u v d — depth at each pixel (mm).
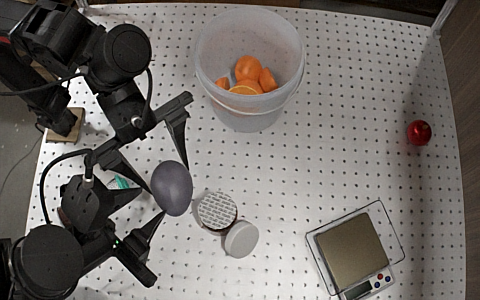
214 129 832
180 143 530
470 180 748
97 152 503
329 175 797
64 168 805
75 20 426
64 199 370
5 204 1538
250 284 724
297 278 727
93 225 362
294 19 931
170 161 533
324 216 768
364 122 836
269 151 815
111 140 503
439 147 816
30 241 305
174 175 514
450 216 761
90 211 356
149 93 399
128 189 495
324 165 804
